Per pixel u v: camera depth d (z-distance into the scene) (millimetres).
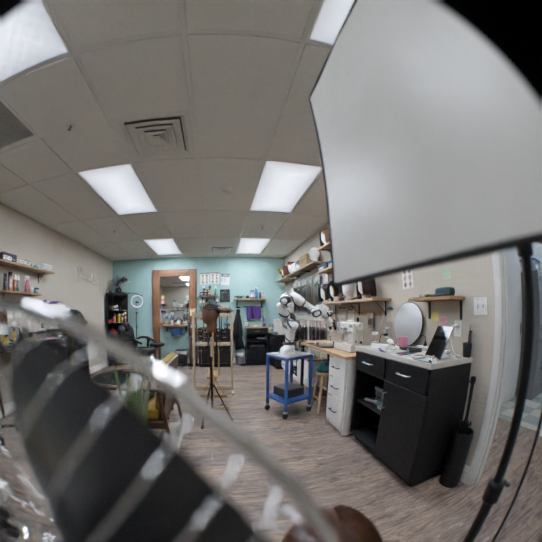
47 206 2364
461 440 1035
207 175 2218
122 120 1300
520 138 63
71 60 675
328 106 336
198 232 4027
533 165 62
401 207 221
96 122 1251
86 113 1134
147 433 89
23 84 688
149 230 3775
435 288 1524
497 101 66
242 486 1485
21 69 580
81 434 97
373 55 174
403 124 178
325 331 3595
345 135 304
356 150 285
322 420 2524
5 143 1111
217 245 4874
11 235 2232
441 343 1217
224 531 78
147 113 1279
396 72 153
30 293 2562
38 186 1879
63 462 101
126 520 89
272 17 586
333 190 384
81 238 3772
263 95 1162
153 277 5777
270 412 2861
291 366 3105
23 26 332
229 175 2230
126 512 89
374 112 220
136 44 699
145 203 2765
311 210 3042
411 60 124
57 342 2871
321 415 2665
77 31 507
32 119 1002
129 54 755
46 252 3047
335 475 1513
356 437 2003
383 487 1262
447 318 1407
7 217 2100
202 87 1089
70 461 62
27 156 1369
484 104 79
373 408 1768
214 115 1362
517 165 75
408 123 171
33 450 112
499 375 926
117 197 2507
